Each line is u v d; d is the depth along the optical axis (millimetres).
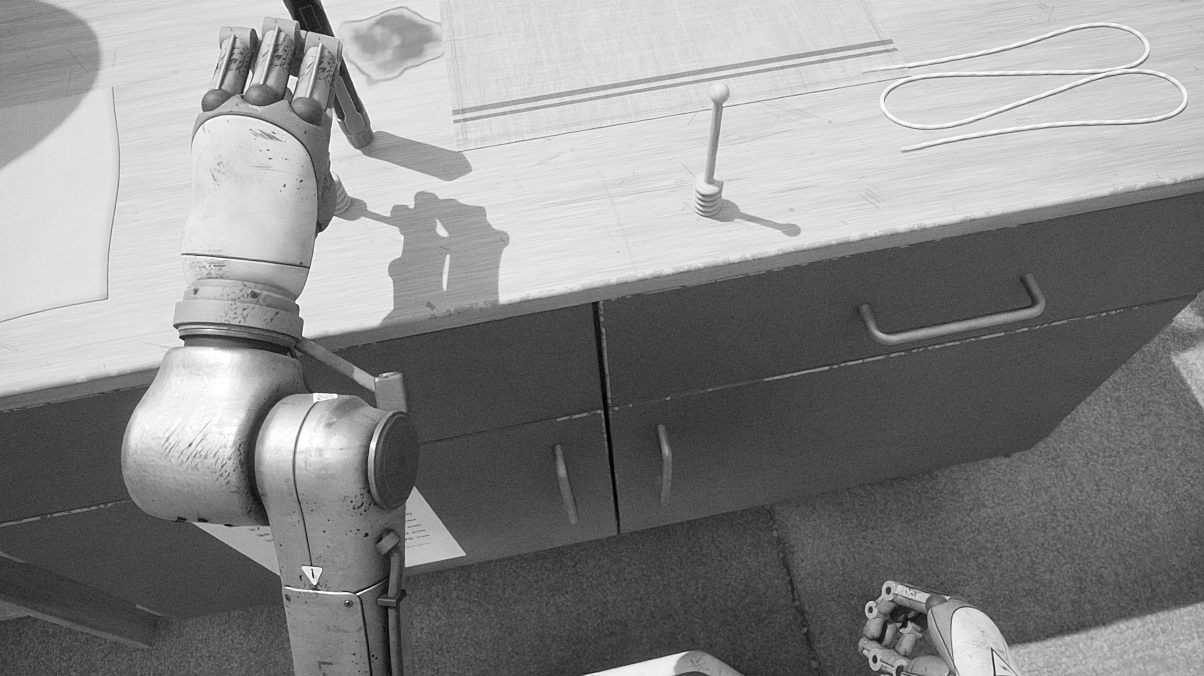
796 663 1082
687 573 1147
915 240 563
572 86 628
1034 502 1180
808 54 637
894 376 776
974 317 629
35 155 614
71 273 555
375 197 580
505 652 1102
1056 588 1117
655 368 664
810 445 900
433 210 572
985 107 603
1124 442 1221
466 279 541
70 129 626
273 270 431
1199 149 576
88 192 592
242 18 687
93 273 554
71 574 809
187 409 397
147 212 581
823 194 567
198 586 915
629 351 630
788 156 585
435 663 1098
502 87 630
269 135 413
